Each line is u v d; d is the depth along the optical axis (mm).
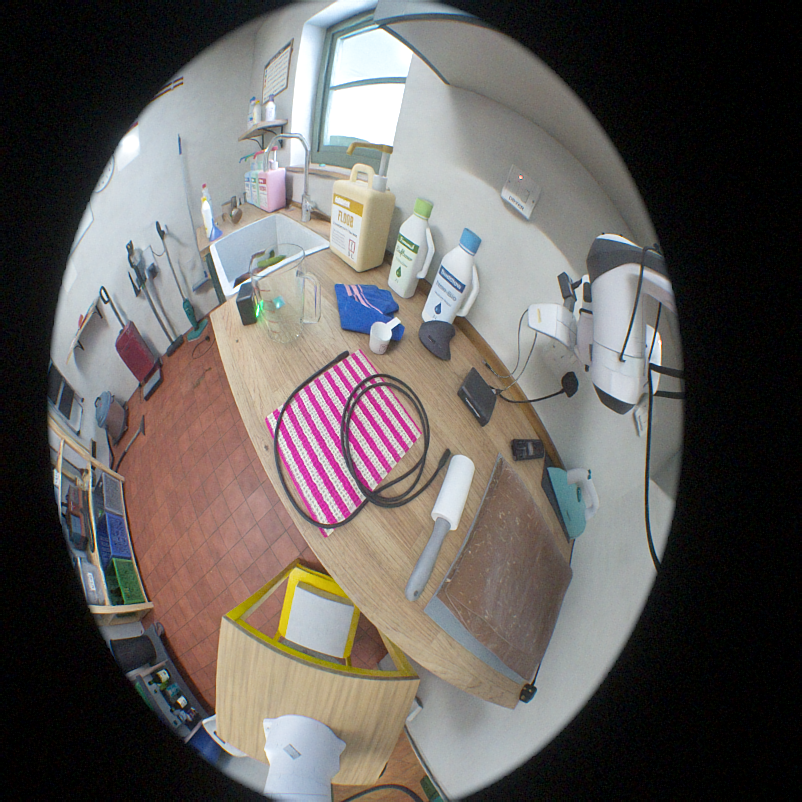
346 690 169
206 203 479
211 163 590
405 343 452
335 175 533
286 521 1002
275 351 376
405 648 193
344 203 422
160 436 923
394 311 481
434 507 283
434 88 144
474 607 195
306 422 324
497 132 144
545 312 197
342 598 750
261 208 785
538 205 185
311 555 951
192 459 968
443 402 401
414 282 497
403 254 446
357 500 287
